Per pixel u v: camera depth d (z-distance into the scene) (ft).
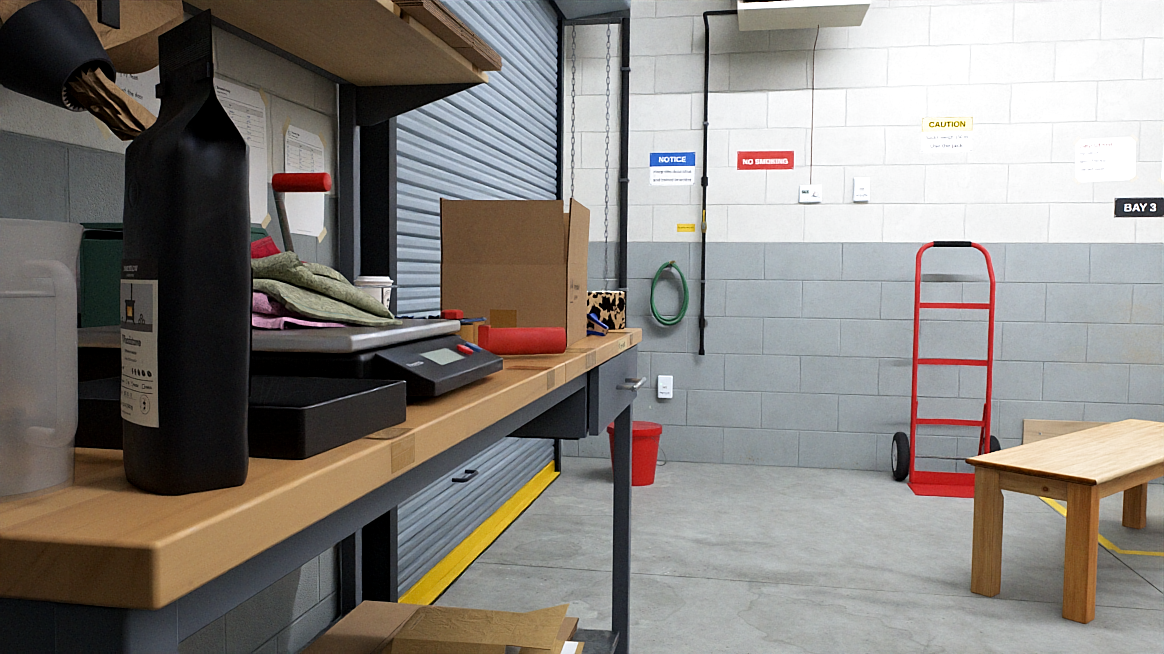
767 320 16.101
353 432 2.192
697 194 16.205
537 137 13.852
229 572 1.688
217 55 5.859
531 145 13.368
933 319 15.583
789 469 15.974
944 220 15.461
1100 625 8.855
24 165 4.331
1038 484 9.264
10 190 4.252
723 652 8.129
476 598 9.430
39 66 3.231
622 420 7.163
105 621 1.392
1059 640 8.475
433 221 9.354
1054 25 14.977
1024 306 15.302
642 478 14.558
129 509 1.547
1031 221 15.208
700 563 10.660
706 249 16.230
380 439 2.229
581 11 14.638
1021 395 15.389
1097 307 15.094
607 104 16.413
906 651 8.190
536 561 10.675
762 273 16.072
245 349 1.712
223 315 1.676
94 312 4.228
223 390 1.686
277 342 2.713
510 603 9.296
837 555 11.021
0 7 3.177
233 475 1.709
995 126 15.230
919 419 14.824
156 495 1.646
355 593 7.673
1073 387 15.231
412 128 8.731
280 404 2.579
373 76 7.128
